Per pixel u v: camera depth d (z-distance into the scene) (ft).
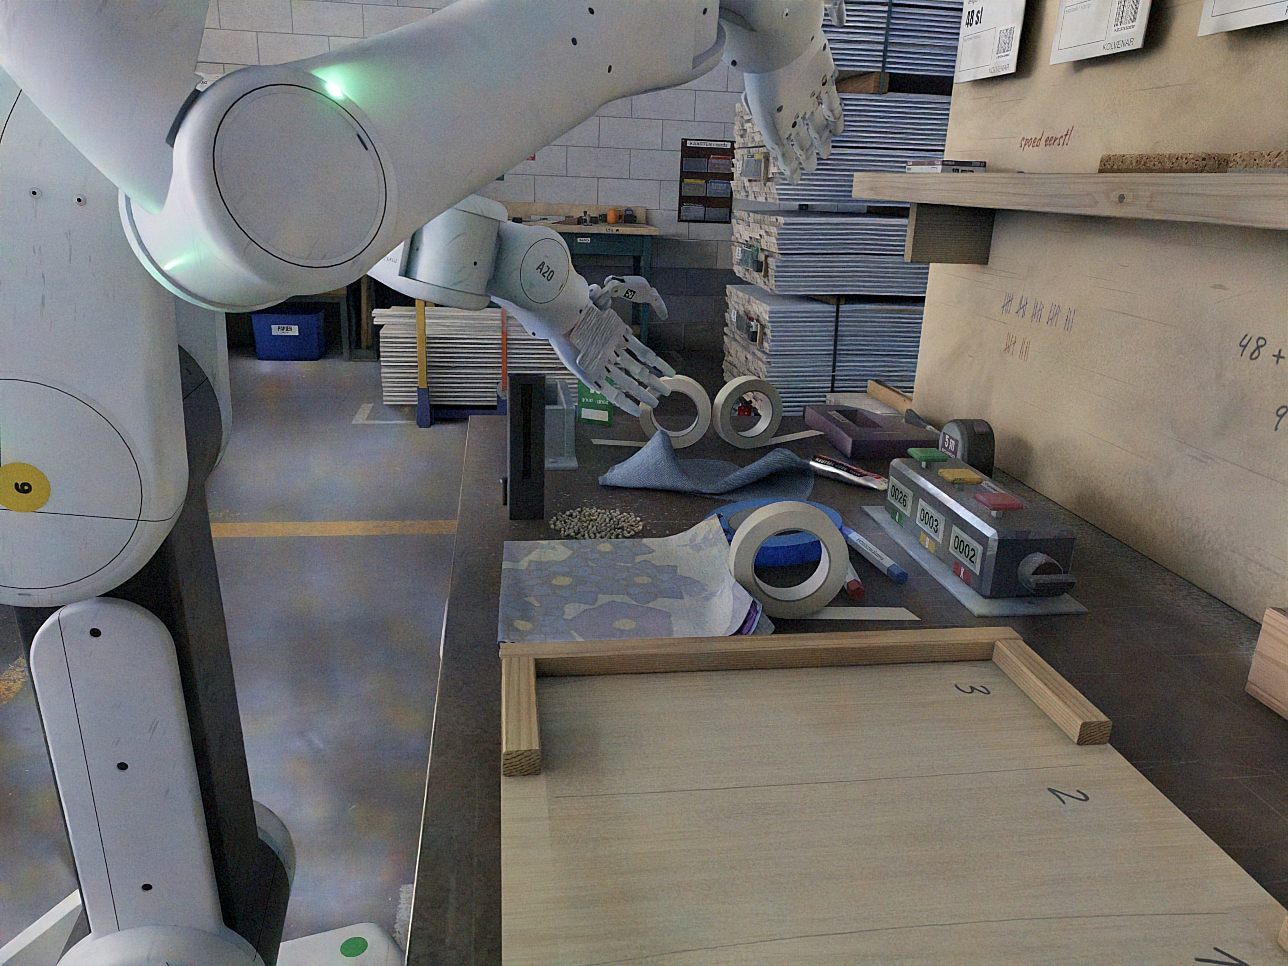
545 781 1.628
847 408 4.233
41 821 5.935
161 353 1.767
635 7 1.646
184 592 2.075
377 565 9.949
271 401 16.577
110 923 2.201
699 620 2.300
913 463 3.006
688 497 3.234
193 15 1.134
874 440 3.740
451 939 1.336
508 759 1.626
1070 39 3.085
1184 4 2.692
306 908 5.330
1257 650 2.064
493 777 1.697
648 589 2.461
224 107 1.153
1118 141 2.984
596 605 2.357
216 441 2.236
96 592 1.858
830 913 1.359
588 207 21.716
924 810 1.593
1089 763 1.744
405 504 11.784
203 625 2.212
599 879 1.406
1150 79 2.835
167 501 1.838
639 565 2.611
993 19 3.564
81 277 1.677
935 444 3.784
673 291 22.733
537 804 1.568
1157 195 2.189
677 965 1.258
